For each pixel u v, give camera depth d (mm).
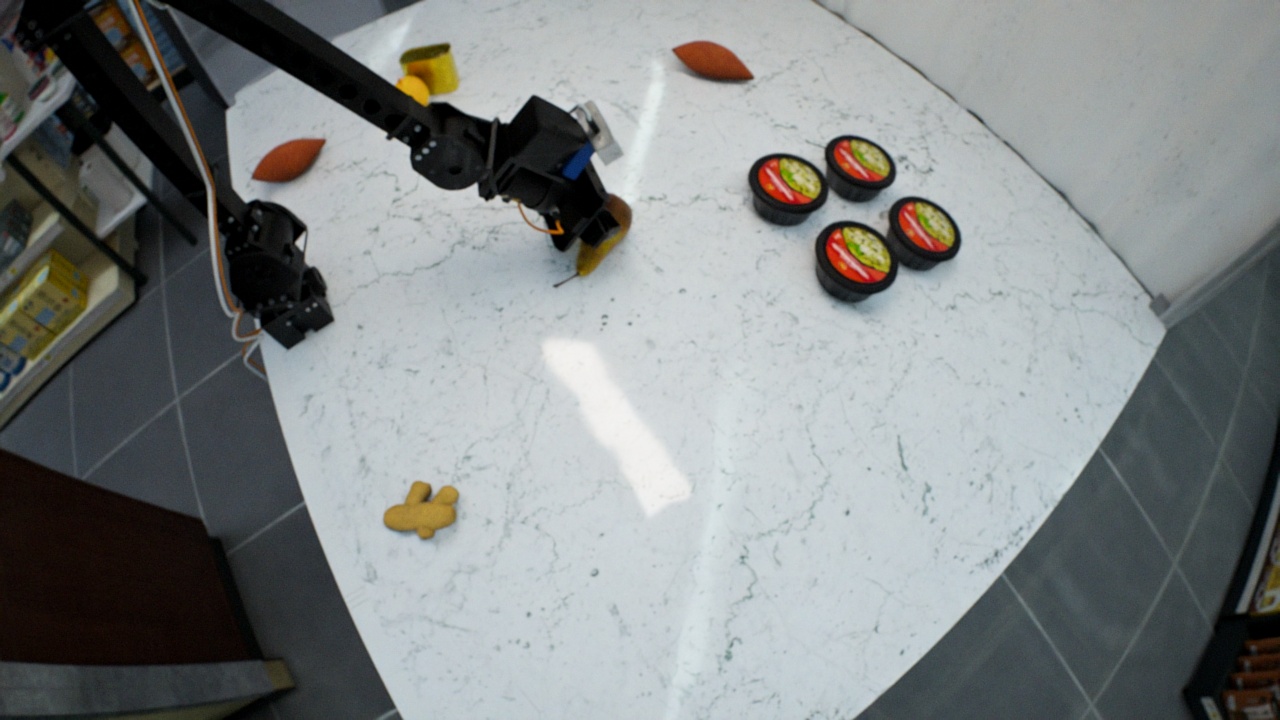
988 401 603
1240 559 1087
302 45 330
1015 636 1091
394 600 507
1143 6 447
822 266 629
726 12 981
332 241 715
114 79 270
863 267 626
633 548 536
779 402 605
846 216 727
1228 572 1076
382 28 992
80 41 223
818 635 493
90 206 1375
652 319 652
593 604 511
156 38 1909
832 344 637
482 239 708
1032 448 574
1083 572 1147
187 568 967
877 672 473
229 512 1237
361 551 528
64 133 1828
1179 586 1087
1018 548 521
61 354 1381
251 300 543
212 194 410
